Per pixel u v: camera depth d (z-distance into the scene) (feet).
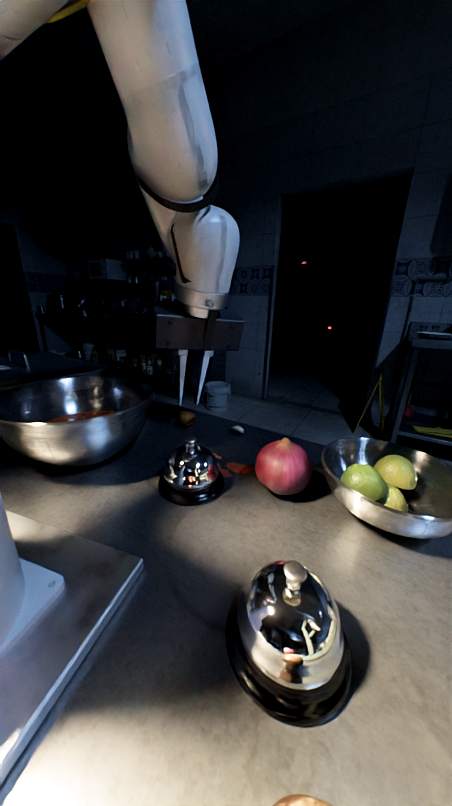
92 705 0.500
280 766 0.440
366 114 7.596
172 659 0.568
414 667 0.567
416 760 0.450
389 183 15.334
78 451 1.040
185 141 0.816
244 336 11.357
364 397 12.336
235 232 1.083
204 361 1.453
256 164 9.408
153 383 13.498
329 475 0.927
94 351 13.795
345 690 0.515
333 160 8.254
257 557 0.805
